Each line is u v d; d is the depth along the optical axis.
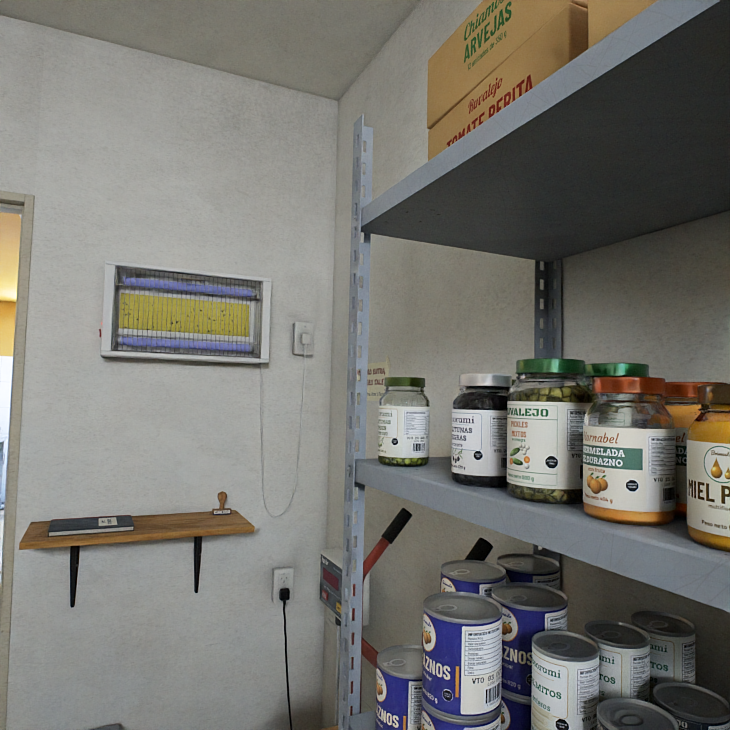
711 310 0.805
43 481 1.724
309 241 2.129
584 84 0.482
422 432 0.823
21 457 1.702
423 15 1.613
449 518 1.380
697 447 0.394
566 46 0.601
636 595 0.895
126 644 1.803
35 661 1.694
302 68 1.987
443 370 1.435
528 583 0.816
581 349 1.023
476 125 0.765
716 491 0.378
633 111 0.523
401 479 0.743
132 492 1.830
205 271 1.851
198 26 1.768
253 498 1.998
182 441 1.904
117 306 1.828
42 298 1.744
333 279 2.161
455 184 0.713
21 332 1.713
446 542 1.387
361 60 1.932
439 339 1.459
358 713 0.893
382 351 1.753
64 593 1.735
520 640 0.723
